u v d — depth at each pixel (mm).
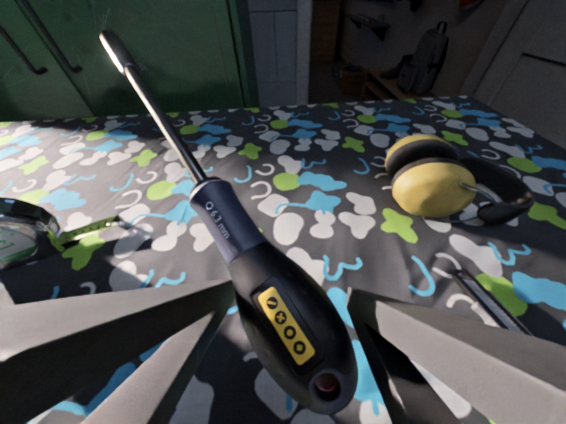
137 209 332
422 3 1797
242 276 79
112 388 186
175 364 60
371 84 2276
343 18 3719
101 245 288
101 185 373
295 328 68
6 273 263
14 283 254
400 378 59
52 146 469
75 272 262
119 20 515
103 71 590
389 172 329
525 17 884
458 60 1486
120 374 192
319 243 281
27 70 577
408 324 52
